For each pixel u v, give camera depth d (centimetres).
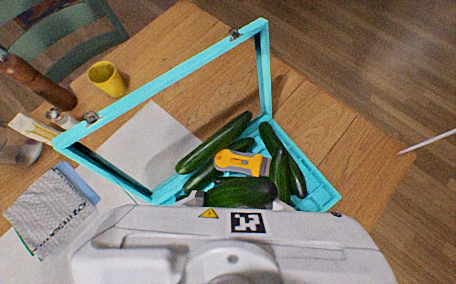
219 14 170.8
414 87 144.6
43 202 47.3
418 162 126.9
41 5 177.0
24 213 46.5
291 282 10.8
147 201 44.1
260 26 32.2
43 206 47.0
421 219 116.1
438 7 169.4
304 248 13.5
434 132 133.2
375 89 144.6
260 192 18.4
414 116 137.2
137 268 10.4
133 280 10.6
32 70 45.6
